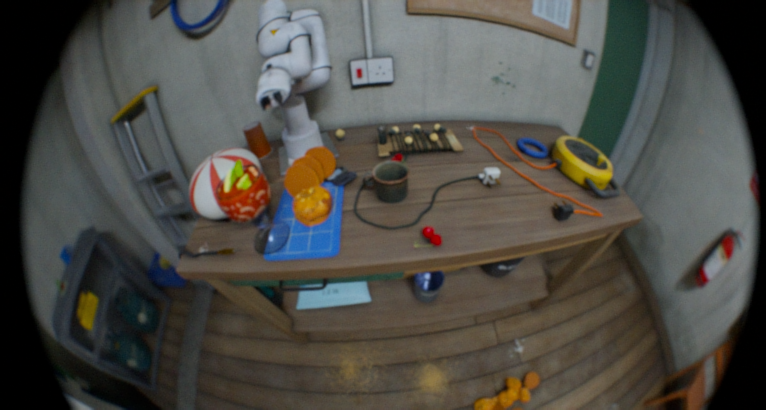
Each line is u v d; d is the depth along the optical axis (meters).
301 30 0.387
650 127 0.786
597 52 0.541
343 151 0.718
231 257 0.455
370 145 0.733
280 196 0.588
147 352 0.804
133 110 0.513
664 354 0.551
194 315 1.137
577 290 1.147
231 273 0.433
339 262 0.442
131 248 1.082
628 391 0.560
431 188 0.574
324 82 0.563
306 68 0.418
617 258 1.239
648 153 0.892
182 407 0.663
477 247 0.448
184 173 0.860
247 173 0.383
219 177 0.420
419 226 0.493
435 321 0.944
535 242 0.445
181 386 0.766
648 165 0.916
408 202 0.544
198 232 0.514
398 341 1.090
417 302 1.012
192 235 0.507
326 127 0.836
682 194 0.602
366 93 0.751
